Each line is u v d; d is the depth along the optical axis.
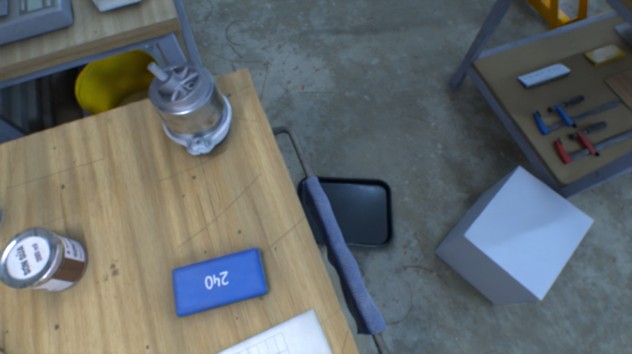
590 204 1.431
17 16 0.647
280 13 1.886
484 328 1.242
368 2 1.917
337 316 0.468
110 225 0.521
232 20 1.867
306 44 1.793
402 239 1.376
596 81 1.446
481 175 1.487
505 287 1.121
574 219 1.108
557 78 1.452
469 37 1.809
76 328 0.463
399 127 1.587
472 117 1.607
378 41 1.800
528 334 1.232
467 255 1.165
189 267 0.466
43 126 1.364
